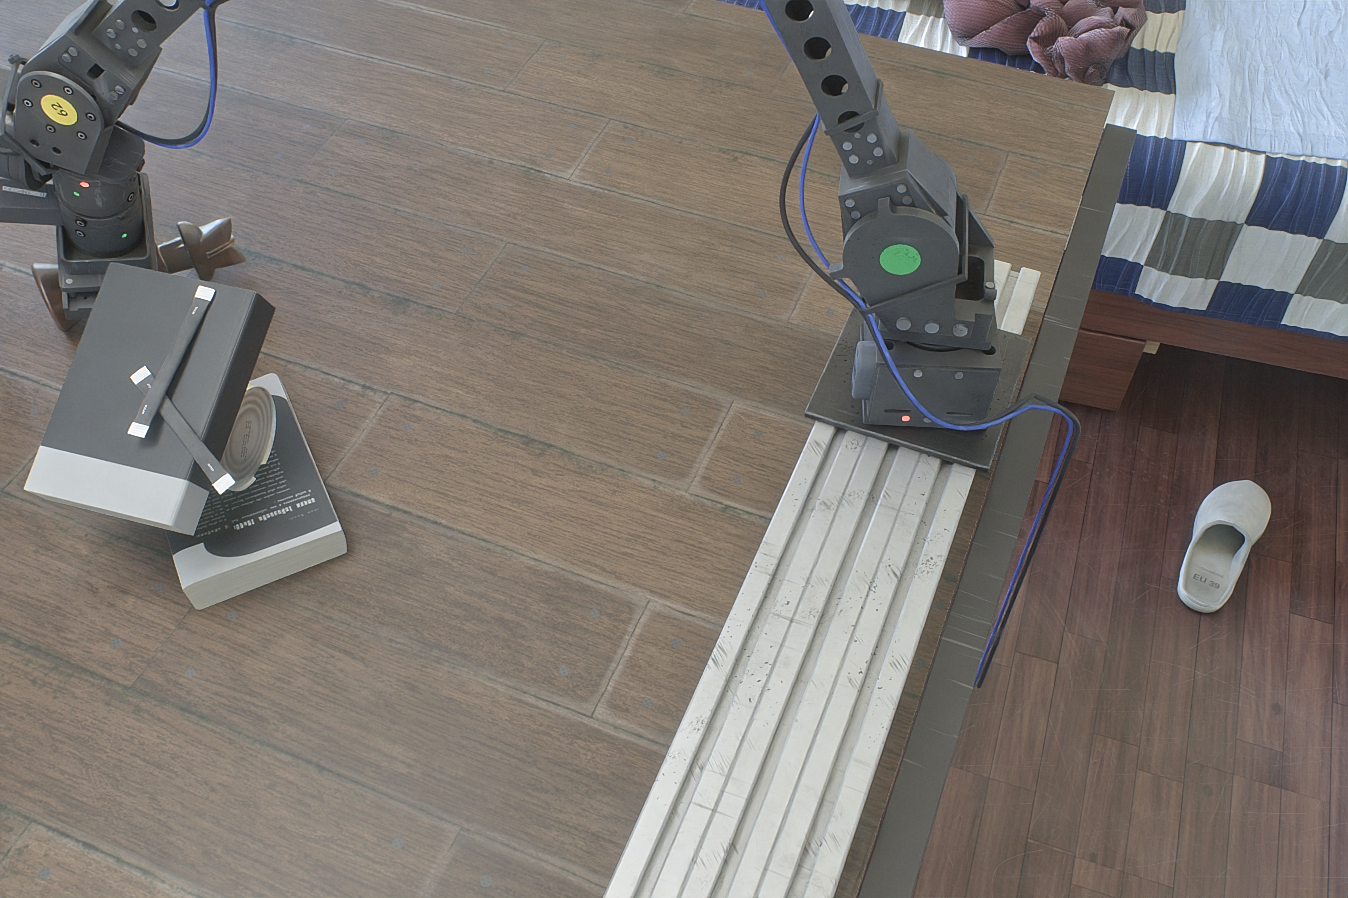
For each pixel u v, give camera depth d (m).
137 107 1.229
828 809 0.746
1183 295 1.855
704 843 0.726
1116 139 1.198
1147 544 1.999
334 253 1.098
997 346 0.872
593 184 1.155
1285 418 2.161
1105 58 1.762
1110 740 1.789
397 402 0.990
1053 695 1.833
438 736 0.812
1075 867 1.675
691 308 1.054
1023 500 0.932
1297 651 1.878
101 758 0.803
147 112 1.224
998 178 1.158
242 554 0.865
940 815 1.720
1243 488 2.003
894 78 1.255
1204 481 2.077
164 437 0.816
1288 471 2.089
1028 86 1.246
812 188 1.150
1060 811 1.723
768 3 0.708
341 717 0.820
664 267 1.085
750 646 0.815
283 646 0.854
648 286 1.071
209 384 0.824
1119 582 1.954
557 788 0.790
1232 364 2.240
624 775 0.795
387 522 0.918
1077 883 1.661
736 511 0.923
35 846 0.767
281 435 0.933
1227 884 1.660
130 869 0.758
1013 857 1.684
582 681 0.836
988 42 1.826
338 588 0.882
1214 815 1.719
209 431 0.819
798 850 0.723
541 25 1.315
